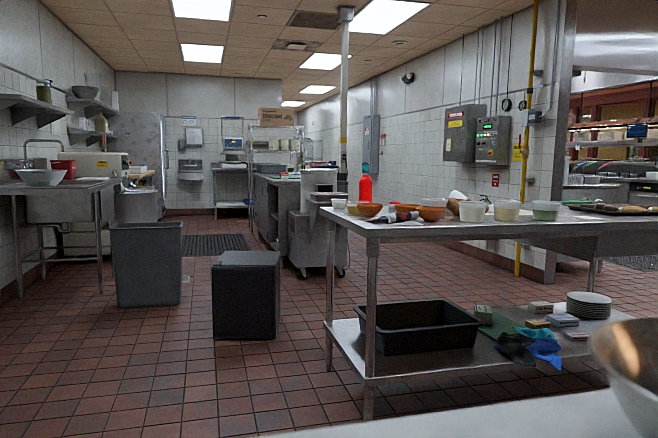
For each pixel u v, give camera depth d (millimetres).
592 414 453
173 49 6561
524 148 4445
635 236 2222
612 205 2422
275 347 2861
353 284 4301
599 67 4232
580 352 2167
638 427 350
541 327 2448
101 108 6172
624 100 9437
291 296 3899
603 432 423
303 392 2323
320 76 8621
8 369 2525
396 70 7602
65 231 4009
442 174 6207
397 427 427
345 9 4550
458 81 5768
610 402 476
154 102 8511
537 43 4398
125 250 3466
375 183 8650
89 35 5842
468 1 4374
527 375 2538
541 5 4335
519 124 4673
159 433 1966
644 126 6808
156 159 7370
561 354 2142
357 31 5466
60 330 3087
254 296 2917
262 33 5629
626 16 4218
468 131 5205
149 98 8481
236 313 2928
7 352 2738
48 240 4636
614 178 6661
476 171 5430
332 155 11507
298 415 2117
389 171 7982
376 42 5995
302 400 2247
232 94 8834
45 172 3331
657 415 316
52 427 1999
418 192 6916
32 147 4260
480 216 1952
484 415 448
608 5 4155
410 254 5644
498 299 3897
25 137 4099
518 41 4661
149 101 8487
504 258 4944
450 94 5961
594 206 2460
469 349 2183
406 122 7271
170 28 5462
